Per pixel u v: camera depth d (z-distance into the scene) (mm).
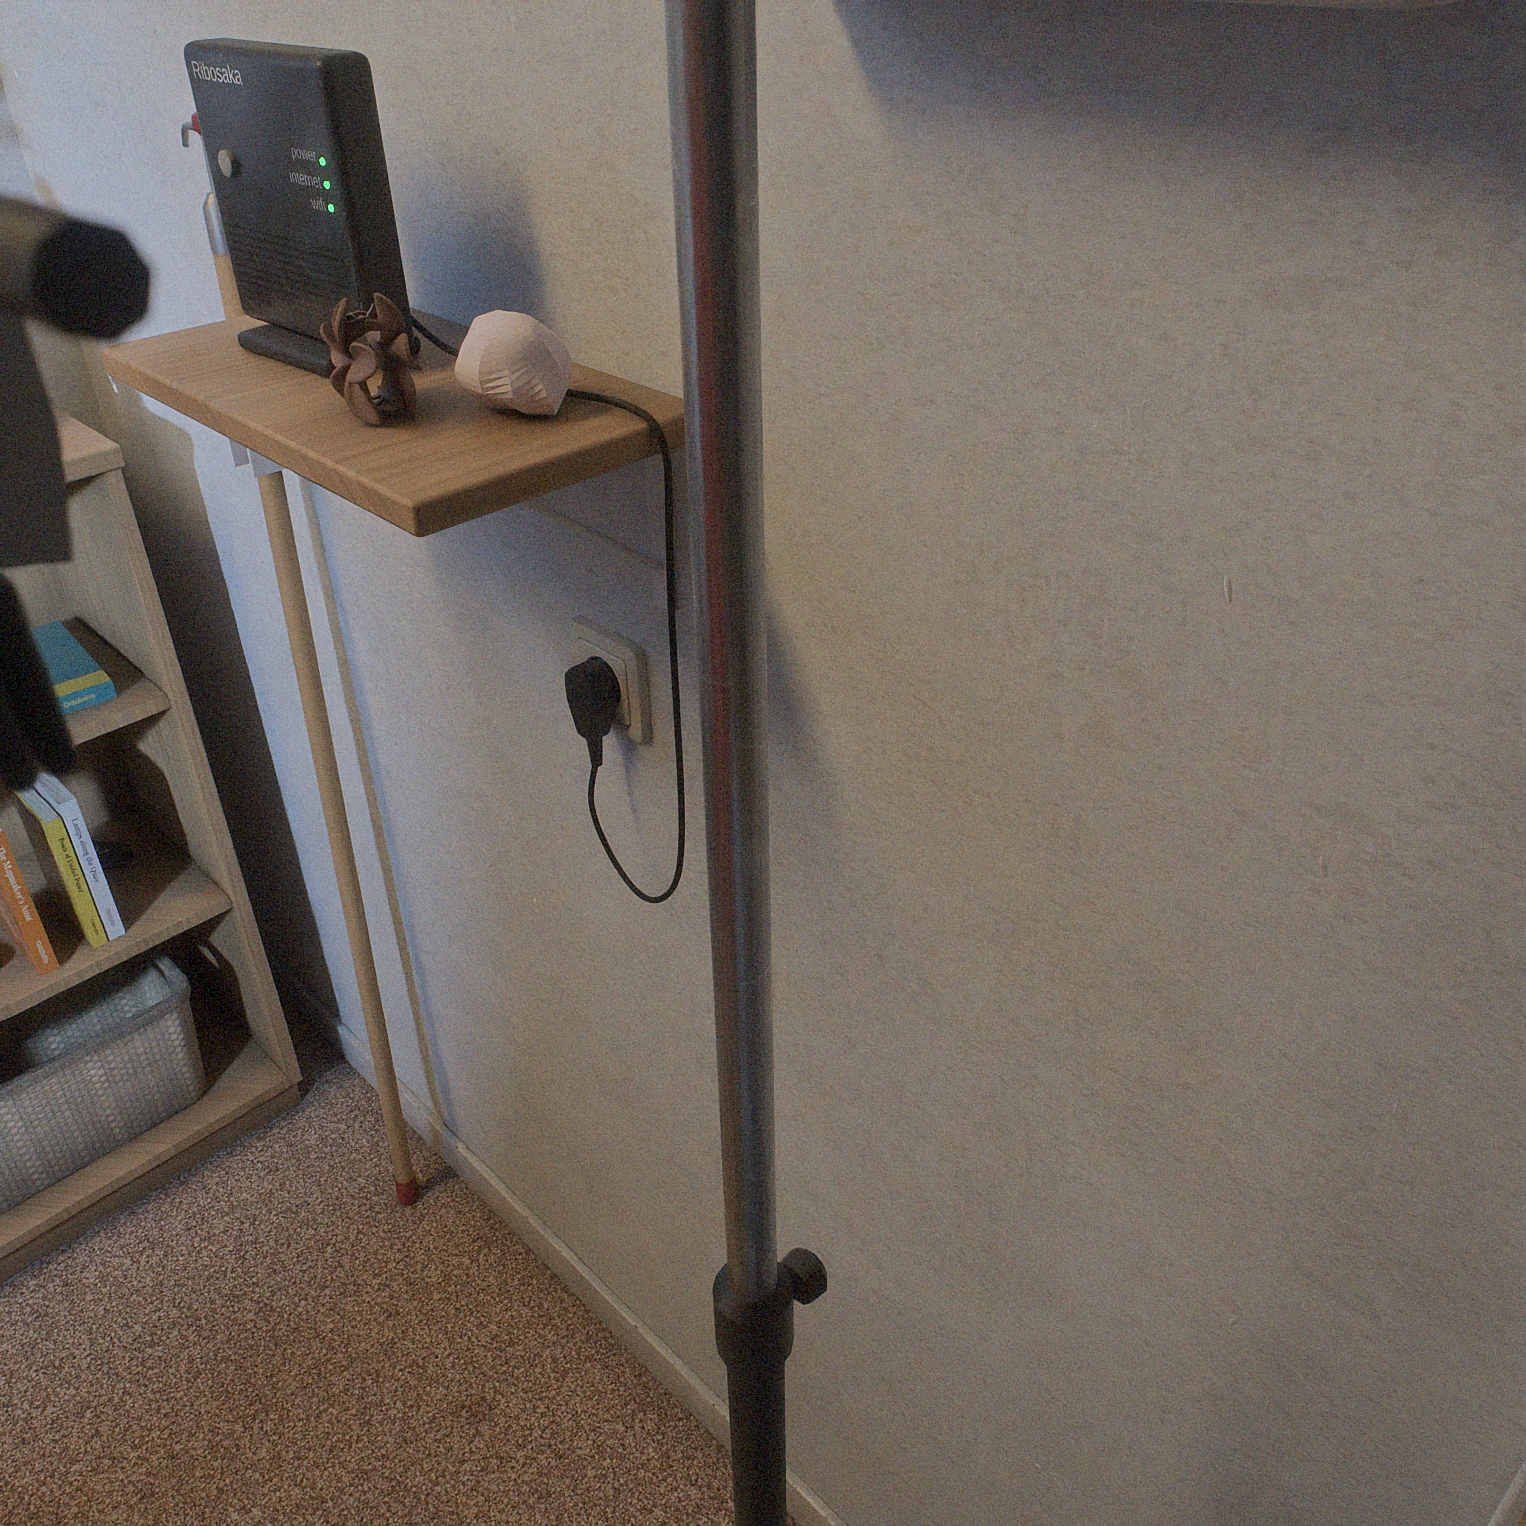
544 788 1143
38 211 70
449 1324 1567
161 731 1555
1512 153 442
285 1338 1555
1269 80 488
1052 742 697
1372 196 479
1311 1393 754
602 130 758
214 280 1213
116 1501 1402
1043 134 562
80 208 1378
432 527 681
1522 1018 566
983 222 601
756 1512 702
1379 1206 663
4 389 130
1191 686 620
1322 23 468
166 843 1725
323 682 1420
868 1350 1127
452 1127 1723
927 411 668
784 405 741
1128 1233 814
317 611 1352
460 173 874
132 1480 1420
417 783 1344
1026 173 575
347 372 771
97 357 1523
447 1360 1529
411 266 962
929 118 599
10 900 1458
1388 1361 701
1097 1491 957
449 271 929
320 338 862
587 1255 1544
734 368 369
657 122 724
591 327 839
